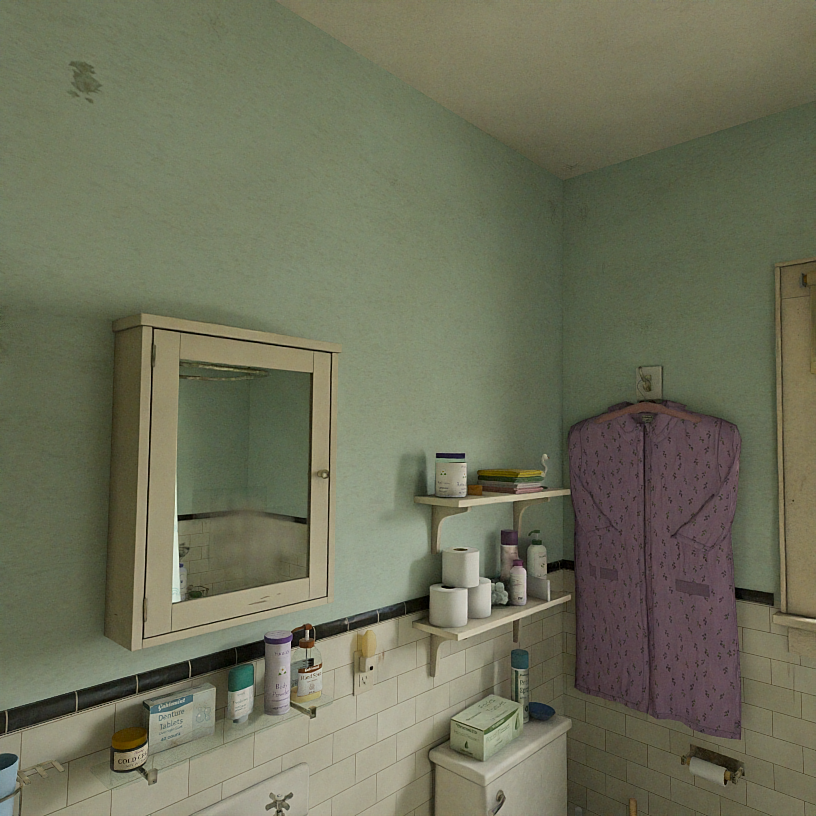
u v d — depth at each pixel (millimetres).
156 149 1269
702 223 2116
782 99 1903
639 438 2170
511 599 1969
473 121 2042
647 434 2151
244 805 1348
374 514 1689
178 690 1274
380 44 1652
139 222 1239
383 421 1723
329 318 1590
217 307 1359
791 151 1944
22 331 1085
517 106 1949
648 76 1786
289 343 1338
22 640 1074
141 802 1216
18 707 1064
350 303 1644
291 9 1523
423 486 1838
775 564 1924
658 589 2097
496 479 1975
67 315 1138
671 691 2063
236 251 1397
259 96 1453
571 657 2380
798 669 1872
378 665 1686
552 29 1586
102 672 1168
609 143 2185
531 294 2303
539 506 2307
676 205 2179
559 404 2433
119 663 1191
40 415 1102
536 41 1633
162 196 1275
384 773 1693
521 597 1956
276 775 1426
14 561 1068
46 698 1099
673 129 2085
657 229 2221
